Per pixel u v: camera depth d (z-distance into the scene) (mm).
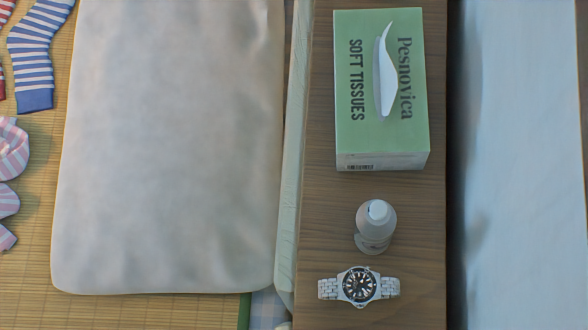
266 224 1287
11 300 1344
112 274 1258
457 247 944
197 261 1261
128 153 1275
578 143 469
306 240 875
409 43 871
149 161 1270
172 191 1257
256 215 1287
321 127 921
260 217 1287
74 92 1371
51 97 1462
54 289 1347
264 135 1337
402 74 859
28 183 1414
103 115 1316
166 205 1250
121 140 1287
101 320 1326
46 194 1406
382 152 830
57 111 1460
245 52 1379
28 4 1539
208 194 1267
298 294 855
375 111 845
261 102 1358
